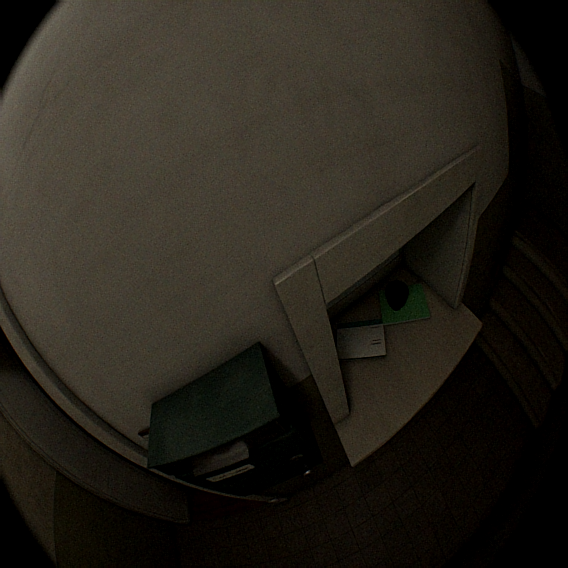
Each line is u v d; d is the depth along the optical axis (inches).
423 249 28.03
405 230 12.38
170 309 10.51
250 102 7.29
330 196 10.43
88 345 9.47
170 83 5.79
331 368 16.66
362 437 21.13
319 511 40.42
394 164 10.53
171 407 12.36
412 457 38.29
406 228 12.33
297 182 9.60
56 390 8.60
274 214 10.02
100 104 4.75
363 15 5.57
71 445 22.77
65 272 7.12
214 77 6.30
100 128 5.30
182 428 10.85
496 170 14.97
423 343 24.45
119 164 6.50
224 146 7.89
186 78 5.93
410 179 11.37
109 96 4.81
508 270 35.03
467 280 23.03
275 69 6.78
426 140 10.23
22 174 3.20
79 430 27.68
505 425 21.62
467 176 12.26
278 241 10.75
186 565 32.80
